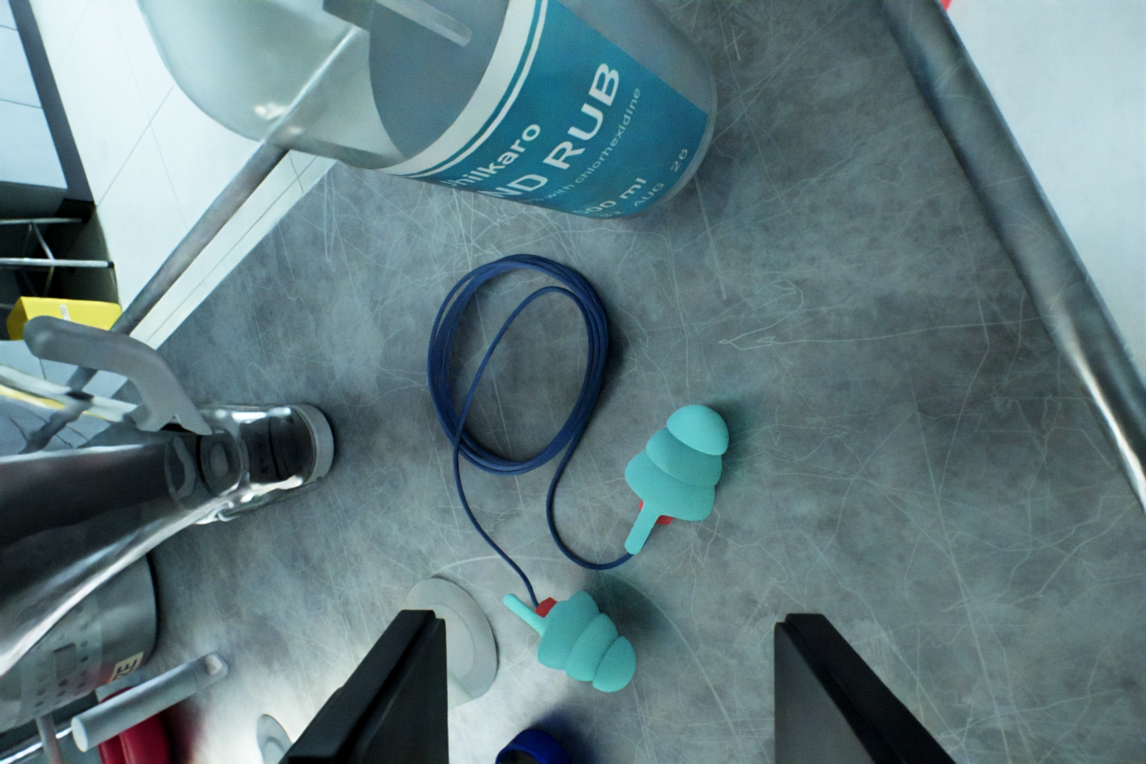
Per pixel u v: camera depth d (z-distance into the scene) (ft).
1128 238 2.520
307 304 1.035
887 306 0.561
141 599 1.451
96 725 1.128
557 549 0.803
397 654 0.277
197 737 1.463
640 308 0.698
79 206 7.994
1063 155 2.601
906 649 0.586
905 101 0.535
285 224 1.043
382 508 0.989
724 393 0.655
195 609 1.391
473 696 0.915
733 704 0.691
